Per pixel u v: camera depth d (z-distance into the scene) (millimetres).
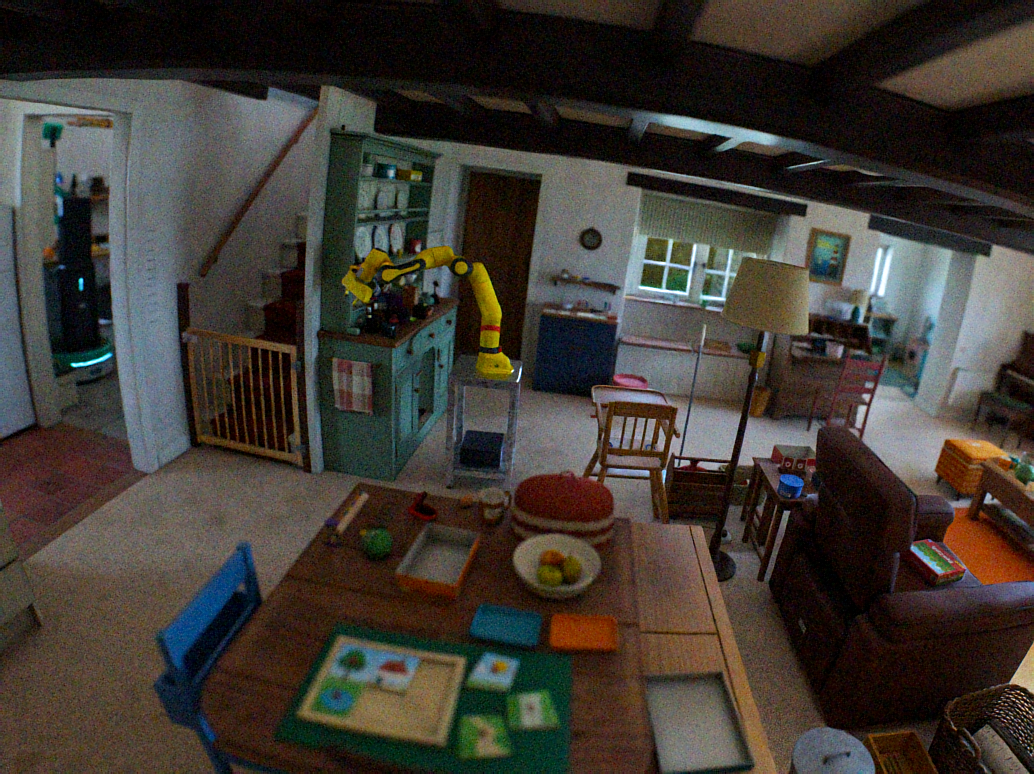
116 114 1699
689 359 5113
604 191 4704
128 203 1810
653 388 5132
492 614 1138
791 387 4864
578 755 816
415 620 1058
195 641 861
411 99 2751
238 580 974
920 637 1488
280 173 3138
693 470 3042
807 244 5061
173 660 701
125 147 1744
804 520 2199
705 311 5493
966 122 1331
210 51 1079
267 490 2336
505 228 5110
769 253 5443
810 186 3207
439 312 3351
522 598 1222
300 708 726
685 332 5516
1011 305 5548
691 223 5210
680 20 946
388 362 2602
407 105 2716
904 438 4912
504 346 5373
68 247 2459
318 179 2283
